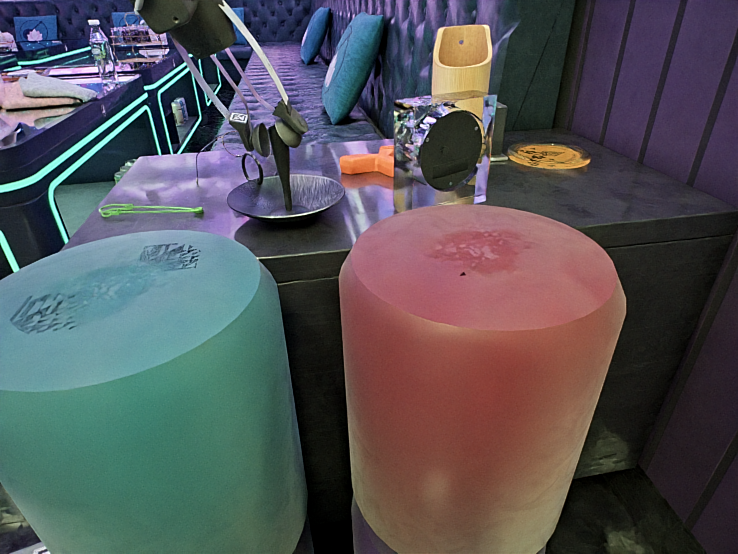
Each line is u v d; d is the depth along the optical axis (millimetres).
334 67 1877
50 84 1398
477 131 578
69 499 299
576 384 331
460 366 311
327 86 1923
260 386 348
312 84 2739
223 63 5041
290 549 458
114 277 359
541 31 864
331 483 723
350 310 366
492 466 357
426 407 342
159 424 288
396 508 426
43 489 296
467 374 313
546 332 307
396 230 423
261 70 3341
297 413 635
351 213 605
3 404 268
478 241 398
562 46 885
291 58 3948
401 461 388
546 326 308
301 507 475
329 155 829
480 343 307
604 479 956
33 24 4974
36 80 1404
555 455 370
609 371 702
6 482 311
